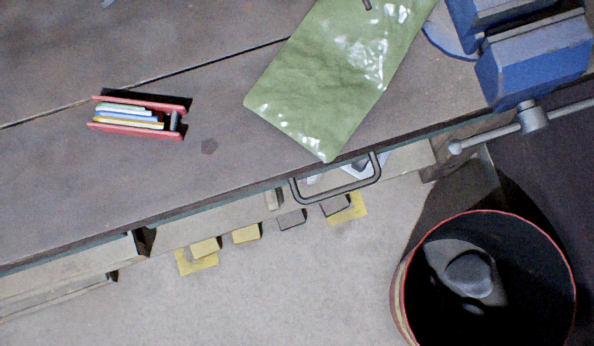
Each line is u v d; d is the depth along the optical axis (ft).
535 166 4.760
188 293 5.677
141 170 2.907
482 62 2.596
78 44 2.996
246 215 5.059
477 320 5.406
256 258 5.722
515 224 4.693
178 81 2.968
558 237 4.762
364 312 5.651
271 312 5.652
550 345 4.570
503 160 5.324
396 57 2.922
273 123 2.904
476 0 2.500
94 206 2.883
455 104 2.949
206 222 5.052
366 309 5.655
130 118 2.852
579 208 4.300
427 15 2.910
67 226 2.869
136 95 2.959
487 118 3.491
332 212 5.663
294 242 5.743
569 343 5.194
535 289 5.101
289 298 5.670
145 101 2.856
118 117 2.854
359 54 2.947
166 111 2.913
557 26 2.484
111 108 2.854
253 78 2.970
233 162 2.912
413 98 2.955
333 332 5.626
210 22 3.011
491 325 5.595
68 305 5.663
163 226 5.048
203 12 3.019
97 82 2.969
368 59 2.936
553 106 4.203
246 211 5.064
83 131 2.934
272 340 5.616
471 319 5.398
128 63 2.982
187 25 3.009
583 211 4.259
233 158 2.914
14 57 2.987
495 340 5.576
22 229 2.868
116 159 2.914
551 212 4.743
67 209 2.881
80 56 2.988
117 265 5.003
